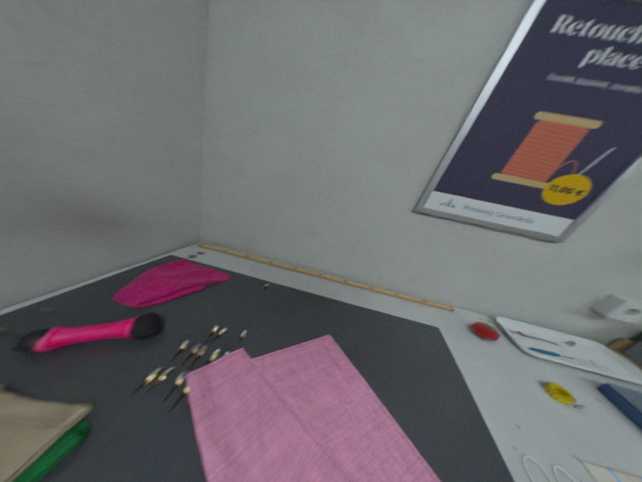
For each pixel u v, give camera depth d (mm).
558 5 422
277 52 551
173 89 538
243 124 645
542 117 498
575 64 452
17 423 244
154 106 513
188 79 564
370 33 500
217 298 538
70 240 464
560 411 422
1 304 403
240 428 287
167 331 414
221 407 306
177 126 588
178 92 553
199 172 729
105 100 425
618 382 543
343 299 655
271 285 647
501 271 684
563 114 489
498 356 545
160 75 498
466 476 289
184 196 710
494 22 454
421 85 523
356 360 440
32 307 404
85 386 298
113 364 335
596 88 461
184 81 556
